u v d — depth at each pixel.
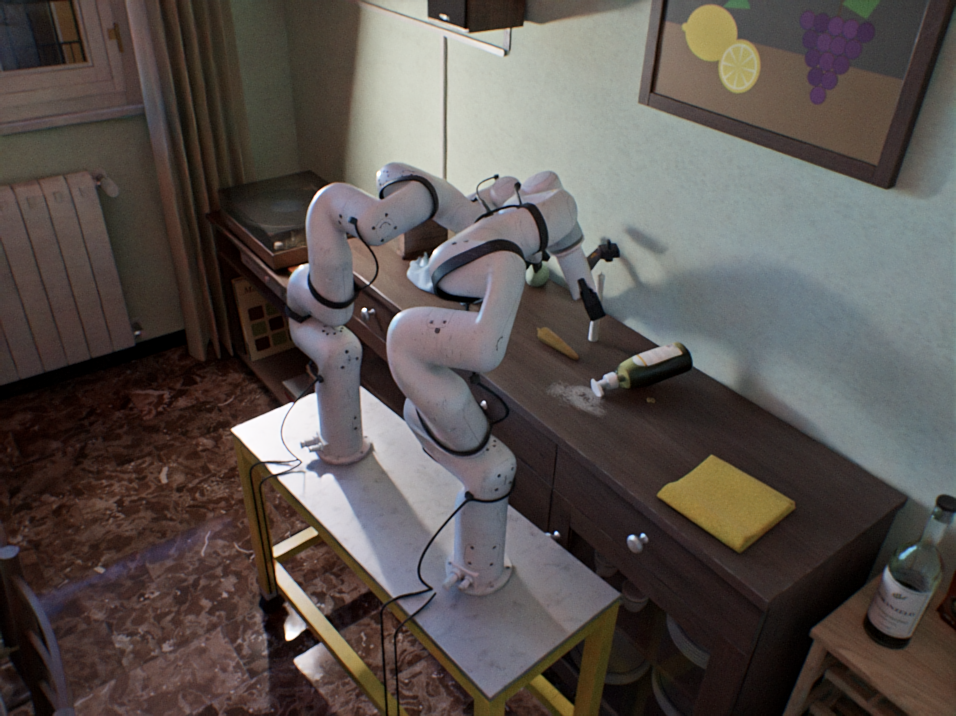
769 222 1.526
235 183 2.945
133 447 2.750
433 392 1.175
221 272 3.034
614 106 1.753
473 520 1.394
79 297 2.820
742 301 1.638
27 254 2.650
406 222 1.506
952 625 1.387
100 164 2.774
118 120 2.742
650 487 1.452
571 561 1.553
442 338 1.131
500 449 1.345
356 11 2.501
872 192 1.344
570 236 1.473
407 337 1.156
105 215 2.865
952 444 1.370
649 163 1.723
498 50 1.992
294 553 2.138
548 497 1.695
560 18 1.801
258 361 3.067
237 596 2.240
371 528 1.609
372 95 2.585
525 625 1.426
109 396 2.985
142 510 2.504
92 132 2.711
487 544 1.427
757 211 1.540
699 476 1.467
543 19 1.846
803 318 1.532
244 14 2.827
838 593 1.503
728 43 1.455
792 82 1.378
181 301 2.996
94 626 2.144
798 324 1.546
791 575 1.290
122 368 3.136
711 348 1.746
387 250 2.217
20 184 2.593
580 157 1.891
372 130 2.657
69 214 2.671
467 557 1.452
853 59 1.281
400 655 2.098
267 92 3.009
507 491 1.381
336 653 1.859
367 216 1.452
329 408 1.698
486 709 1.332
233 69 2.723
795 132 1.404
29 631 1.276
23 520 2.454
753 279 1.598
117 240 2.932
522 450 1.721
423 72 2.308
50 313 2.786
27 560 2.325
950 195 1.245
